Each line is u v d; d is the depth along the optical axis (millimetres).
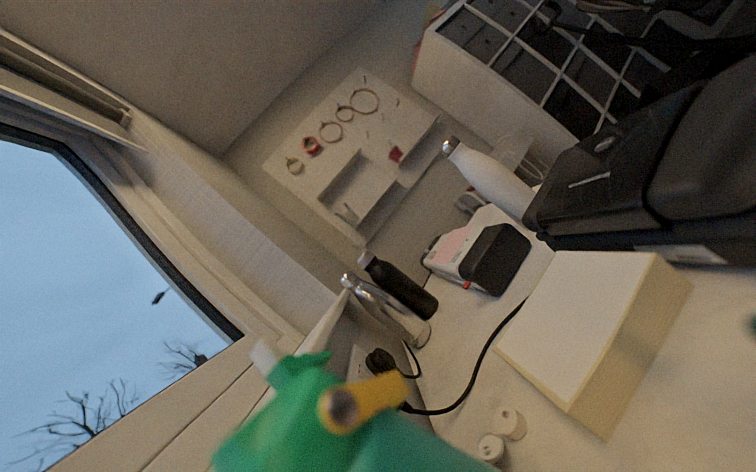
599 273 158
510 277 326
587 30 821
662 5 581
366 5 1286
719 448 90
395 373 104
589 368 118
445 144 370
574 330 147
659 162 124
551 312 179
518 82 894
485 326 309
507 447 156
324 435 62
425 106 1291
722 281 115
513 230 335
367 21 1366
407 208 1203
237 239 547
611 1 638
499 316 298
